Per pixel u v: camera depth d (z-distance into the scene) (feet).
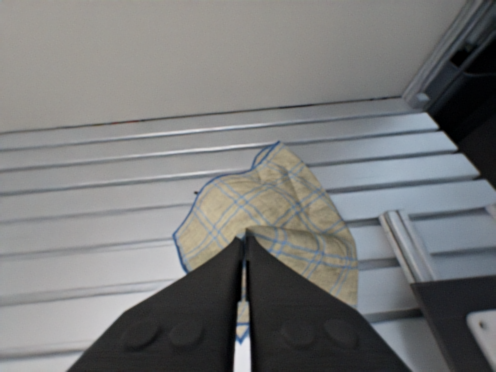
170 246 0.701
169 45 0.795
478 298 0.506
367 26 0.797
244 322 0.461
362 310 0.573
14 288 0.648
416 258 0.582
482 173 2.531
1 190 0.870
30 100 0.944
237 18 0.738
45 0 0.651
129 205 0.800
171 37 0.772
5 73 0.832
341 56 0.891
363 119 1.017
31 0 0.649
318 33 0.804
